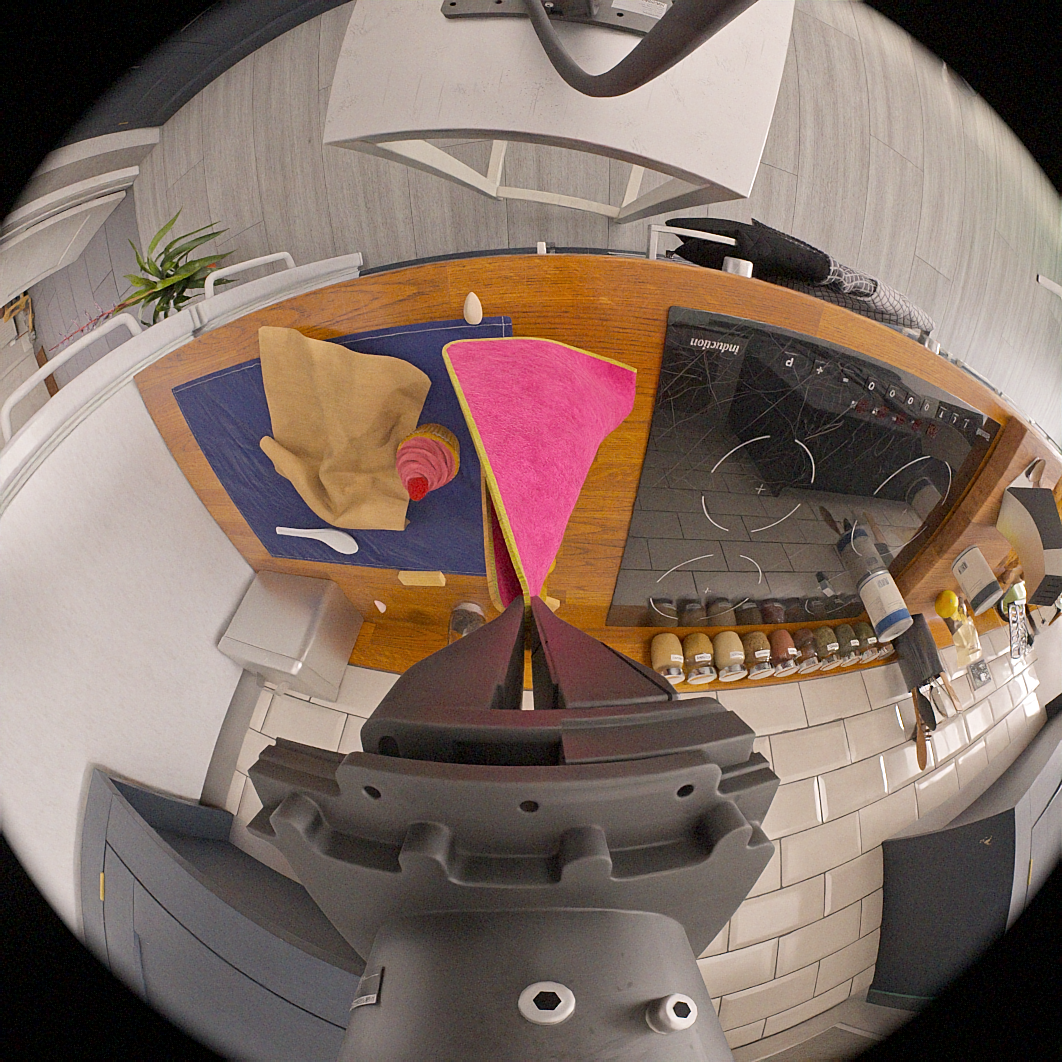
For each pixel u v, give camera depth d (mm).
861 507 352
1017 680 328
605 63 108
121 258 530
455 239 844
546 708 70
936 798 272
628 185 609
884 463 299
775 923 238
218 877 184
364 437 314
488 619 621
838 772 412
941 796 267
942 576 381
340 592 597
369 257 870
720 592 506
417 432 316
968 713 367
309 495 342
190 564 440
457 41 89
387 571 540
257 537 514
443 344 277
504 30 82
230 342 260
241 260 788
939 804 257
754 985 149
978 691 390
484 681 59
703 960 222
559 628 90
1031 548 170
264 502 443
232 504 455
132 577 308
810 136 390
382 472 382
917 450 273
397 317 259
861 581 467
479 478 387
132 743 236
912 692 433
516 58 109
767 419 294
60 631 153
